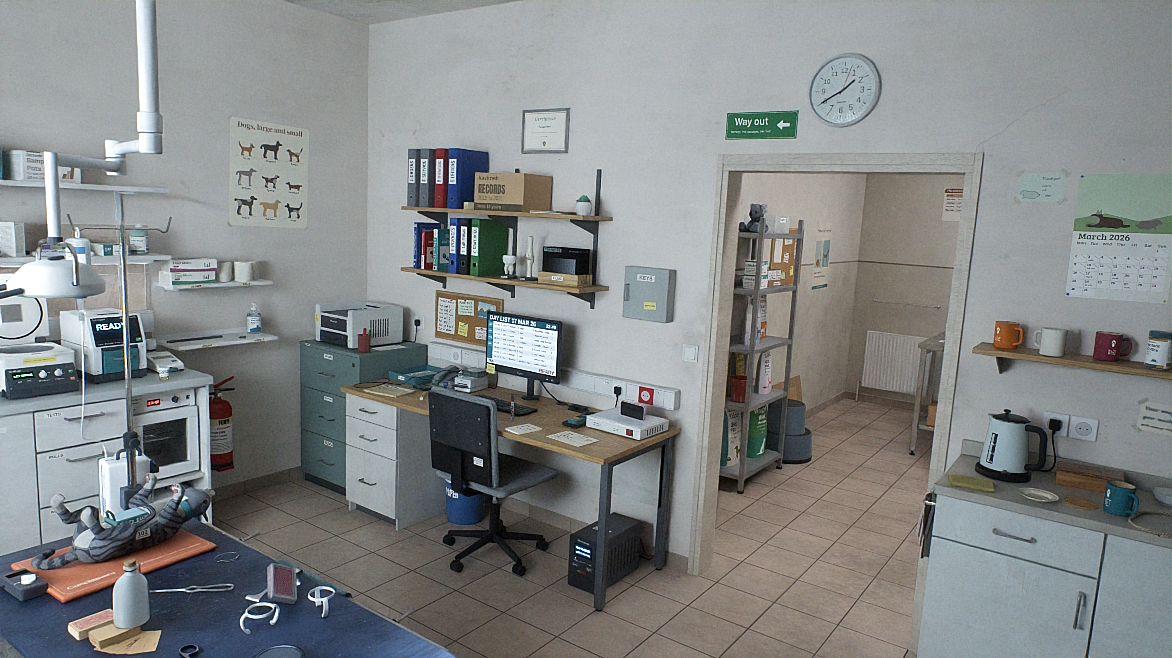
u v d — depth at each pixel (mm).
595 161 3954
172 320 4115
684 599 3574
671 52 3641
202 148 4129
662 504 3796
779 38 3328
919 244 7357
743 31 3422
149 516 2136
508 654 3062
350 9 4519
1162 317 2631
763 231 4734
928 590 2708
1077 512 2441
